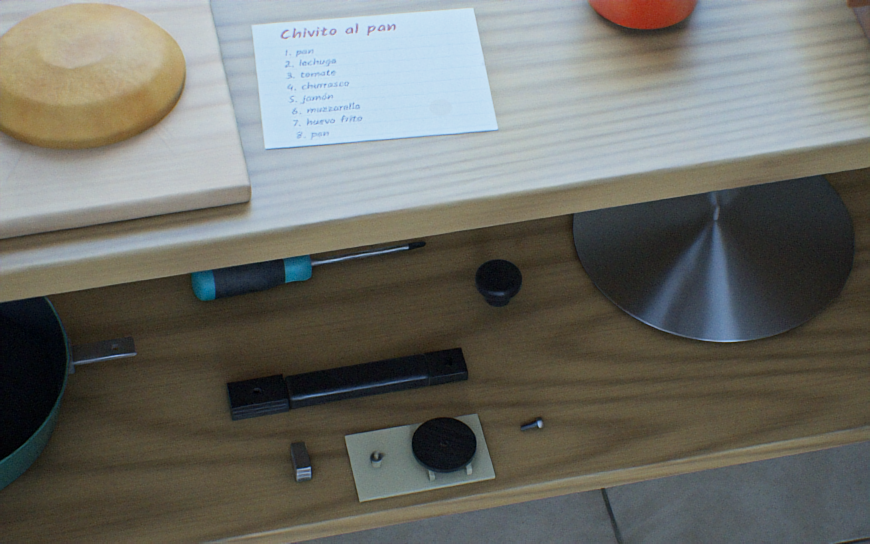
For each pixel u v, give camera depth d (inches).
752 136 57.25
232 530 69.10
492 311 75.03
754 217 76.87
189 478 70.36
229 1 60.26
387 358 73.64
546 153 56.74
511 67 58.77
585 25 59.87
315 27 59.61
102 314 74.67
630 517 90.82
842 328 74.79
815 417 72.33
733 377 73.35
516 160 56.56
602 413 72.30
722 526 90.60
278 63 58.68
